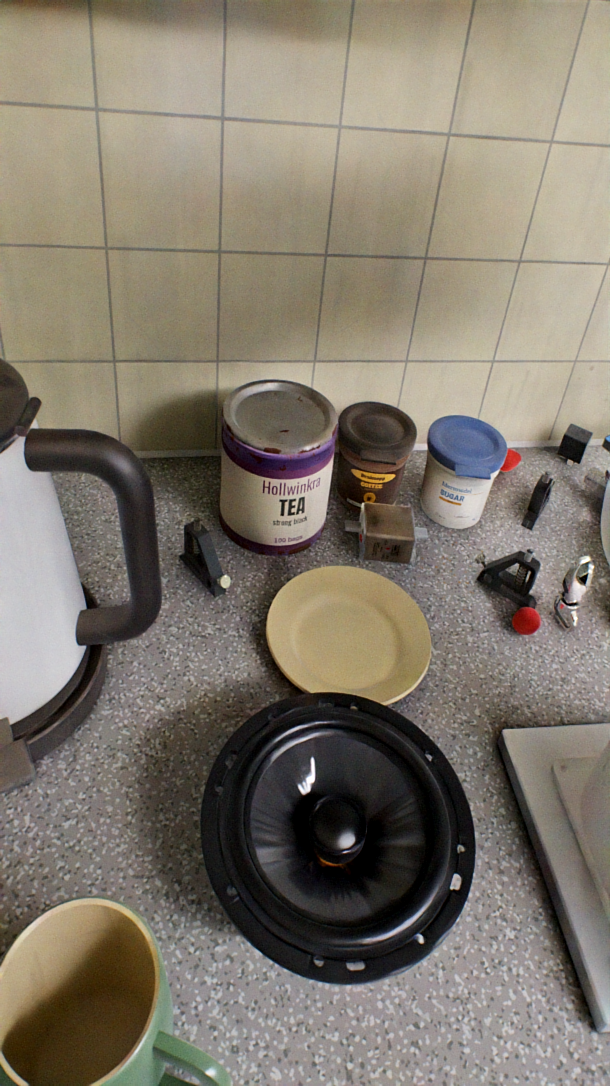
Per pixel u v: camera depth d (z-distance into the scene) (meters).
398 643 0.621
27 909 0.447
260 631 0.622
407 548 0.688
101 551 0.667
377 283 0.710
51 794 0.500
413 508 0.761
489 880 0.492
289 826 0.449
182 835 0.490
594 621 0.675
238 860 0.410
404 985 0.441
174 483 0.746
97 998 0.412
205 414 0.759
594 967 0.444
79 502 0.710
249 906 0.396
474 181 0.669
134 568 0.484
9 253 0.626
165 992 0.350
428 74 0.608
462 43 0.599
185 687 0.573
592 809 0.491
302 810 0.460
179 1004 0.420
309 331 0.726
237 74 0.580
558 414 0.852
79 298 0.661
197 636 0.610
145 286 0.666
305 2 0.560
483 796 0.536
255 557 0.684
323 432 0.644
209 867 0.407
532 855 0.508
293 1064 0.406
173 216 0.635
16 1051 0.373
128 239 0.639
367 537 0.681
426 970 0.448
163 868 0.473
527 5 0.592
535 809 0.514
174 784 0.515
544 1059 0.422
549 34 0.608
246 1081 0.398
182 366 0.721
